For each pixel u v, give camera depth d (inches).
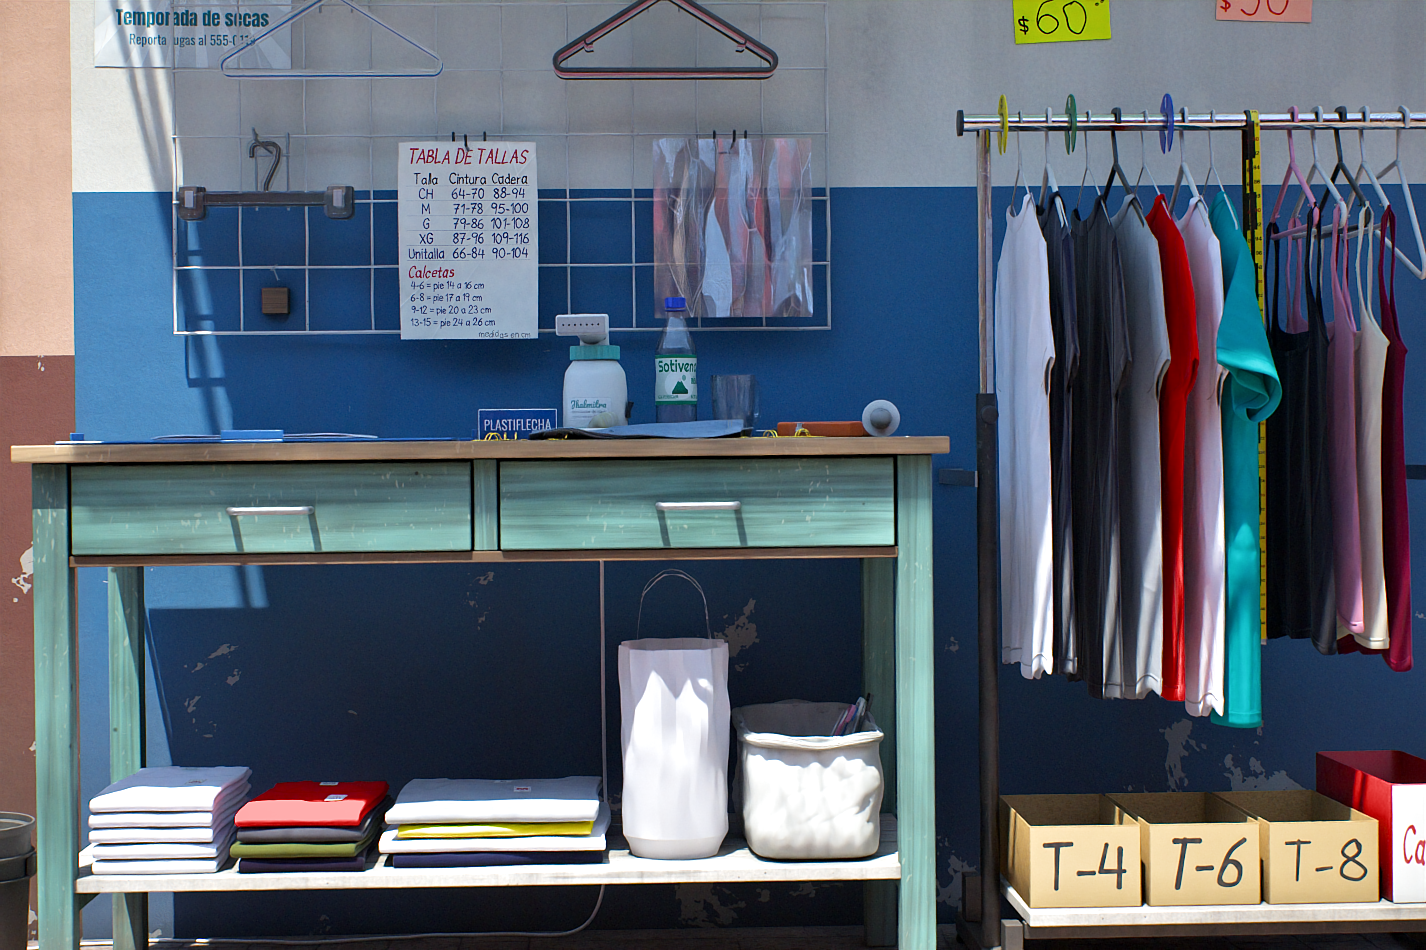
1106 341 133.08
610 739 152.58
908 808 128.03
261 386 151.46
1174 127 138.11
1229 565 131.54
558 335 141.26
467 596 152.12
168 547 126.31
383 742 152.03
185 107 151.07
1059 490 133.33
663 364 145.39
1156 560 130.91
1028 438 133.05
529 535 127.04
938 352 153.10
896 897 153.41
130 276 151.06
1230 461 131.35
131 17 150.82
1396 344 132.25
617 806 152.65
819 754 129.33
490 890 152.40
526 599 152.27
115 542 126.20
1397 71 154.03
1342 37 153.86
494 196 148.76
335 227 151.52
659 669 130.18
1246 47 153.63
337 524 126.64
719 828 131.38
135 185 151.00
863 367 152.92
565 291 152.13
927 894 128.13
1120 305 128.58
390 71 145.91
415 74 147.02
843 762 129.19
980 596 138.04
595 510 127.16
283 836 127.82
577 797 133.83
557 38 151.92
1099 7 153.18
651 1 148.10
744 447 126.48
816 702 146.66
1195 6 153.47
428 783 140.10
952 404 153.17
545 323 152.11
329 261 151.53
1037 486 131.74
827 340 152.81
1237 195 153.72
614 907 152.72
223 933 151.78
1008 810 138.33
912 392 153.06
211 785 131.95
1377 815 133.33
